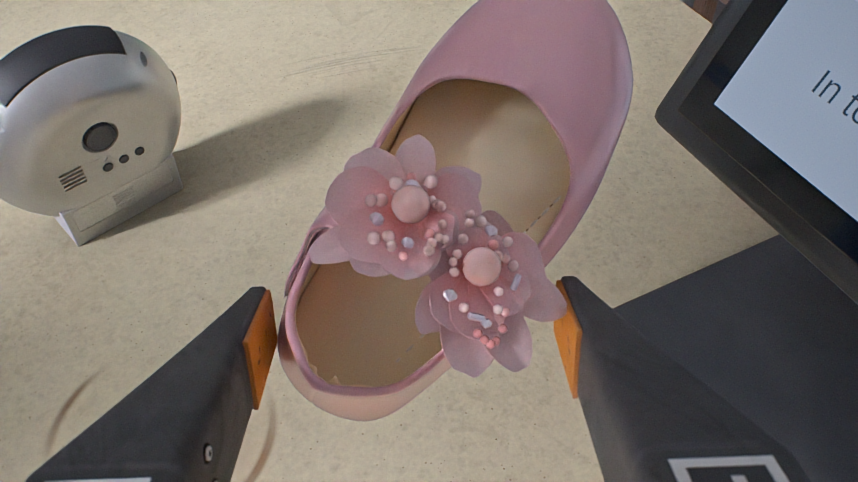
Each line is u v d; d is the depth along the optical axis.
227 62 0.517
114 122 0.364
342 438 0.325
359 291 0.185
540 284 0.160
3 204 0.426
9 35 0.544
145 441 0.119
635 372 0.134
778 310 0.354
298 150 0.453
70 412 0.336
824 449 0.307
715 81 0.294
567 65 0.177
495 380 0.344
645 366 0.136
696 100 0.301
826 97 0.259
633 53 0.517
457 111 0.196
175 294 0.380
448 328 0.148
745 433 0.116
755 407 0.320
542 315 0.159
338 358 0.181
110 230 0.411
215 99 0.489
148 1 0.573
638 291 0.377
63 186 0.368
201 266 0.392
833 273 0.260
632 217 0.412
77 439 0.120
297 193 0.428
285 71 0.509
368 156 0.161
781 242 0.383
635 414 0.122
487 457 0.318
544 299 0.161
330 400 0.159
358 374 0.181
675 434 0.117
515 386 0.341
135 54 0.365
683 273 0.384
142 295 0.380
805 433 0.312
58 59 0.337
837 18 0.256
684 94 0.308
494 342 0.150
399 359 0.182
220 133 0.465
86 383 0.345
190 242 0.404
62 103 0.340
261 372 0.161
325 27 0.544
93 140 0.362
